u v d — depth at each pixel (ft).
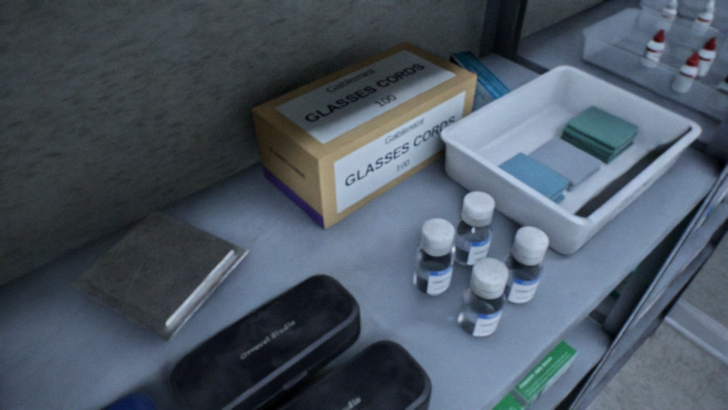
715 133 2.029
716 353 6.262
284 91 2.104
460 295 1.579
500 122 2.097
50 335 1.475
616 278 1.625
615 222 1.806
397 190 1.937
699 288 6.138
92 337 1.471
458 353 1.432
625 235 1.760
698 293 6.180
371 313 1.532
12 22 1.340
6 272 1.719
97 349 1.442
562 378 2.813
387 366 1.256
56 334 1.477
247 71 1.931
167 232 1.616
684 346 6.397
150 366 1.404
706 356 6.287
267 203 1.888
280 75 2.045
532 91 2.144
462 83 1.895
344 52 2.205
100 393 1.344
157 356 1.427
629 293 2.770
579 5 3.348
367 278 1.630
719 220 3.711
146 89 1.703
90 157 1.701
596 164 1.962
